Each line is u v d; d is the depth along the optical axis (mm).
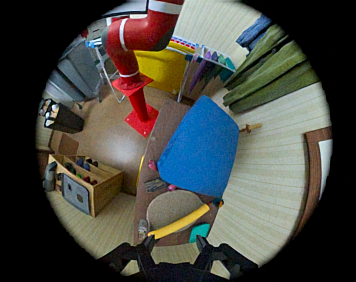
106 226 177
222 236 164
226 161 179
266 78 101
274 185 117
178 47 286
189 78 875
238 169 274
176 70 465
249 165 231
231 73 357
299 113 72
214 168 162
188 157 145
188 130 156
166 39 135
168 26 85
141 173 202
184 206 213
